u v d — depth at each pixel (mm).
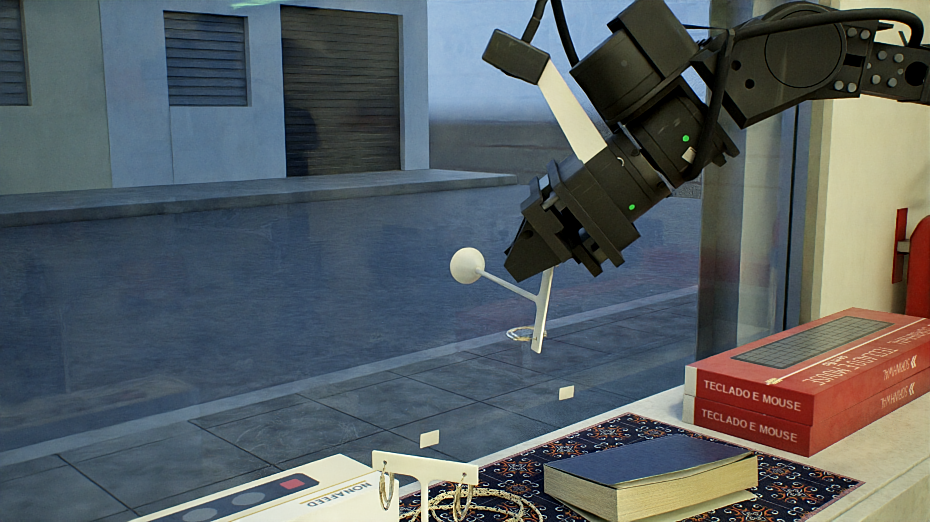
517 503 875
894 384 1144
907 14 563
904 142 1680
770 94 587
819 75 584
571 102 624
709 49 596
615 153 619
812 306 1537
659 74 603
